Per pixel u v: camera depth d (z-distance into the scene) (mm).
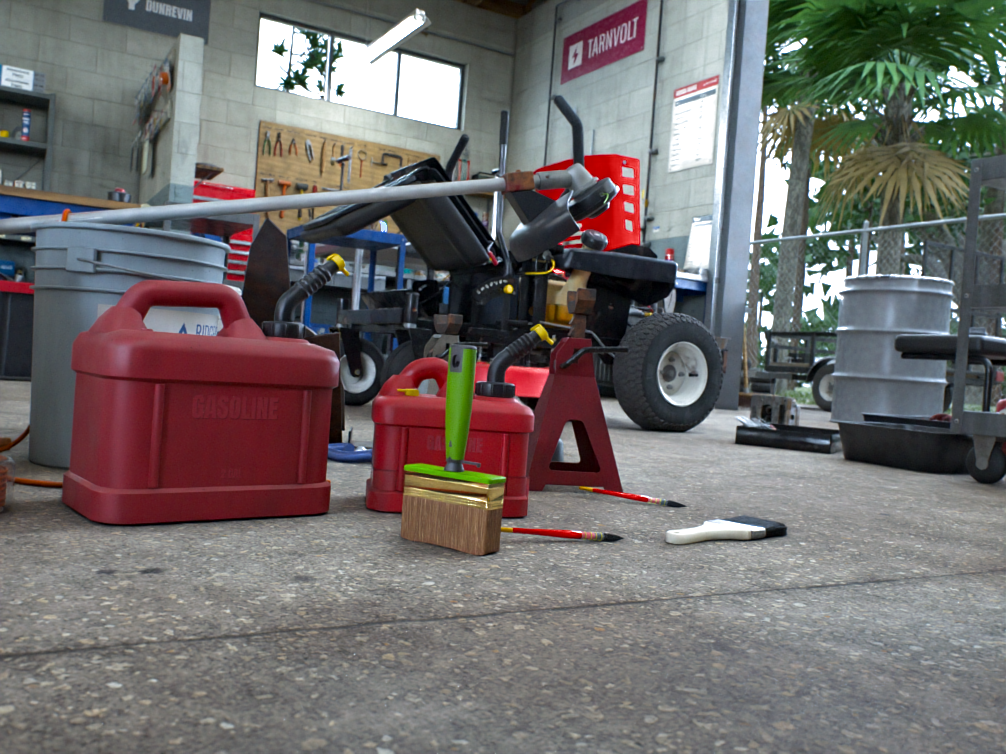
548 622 734
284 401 1089
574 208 1740
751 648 704
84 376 1045
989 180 2210
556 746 495
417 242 3369
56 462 1351
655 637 714
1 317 3447
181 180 5913
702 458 2323
